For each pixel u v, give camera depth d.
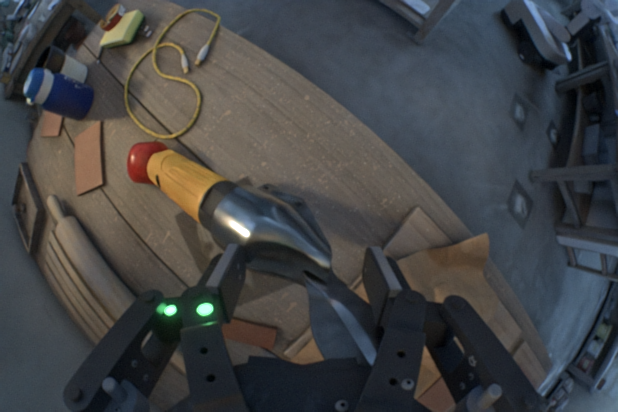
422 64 1.107
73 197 0.307
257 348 0.320
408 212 0.309
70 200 0.307
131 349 0.050
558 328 1.222
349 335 0.090
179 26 0.292
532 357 0.315
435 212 0.309
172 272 0.315
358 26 1.095
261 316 0.317
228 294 0.093
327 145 0.304
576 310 1.219
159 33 0.292
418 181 0.307
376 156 0.305
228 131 0.303
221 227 0.130
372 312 0.099
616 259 1.205
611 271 1.212
